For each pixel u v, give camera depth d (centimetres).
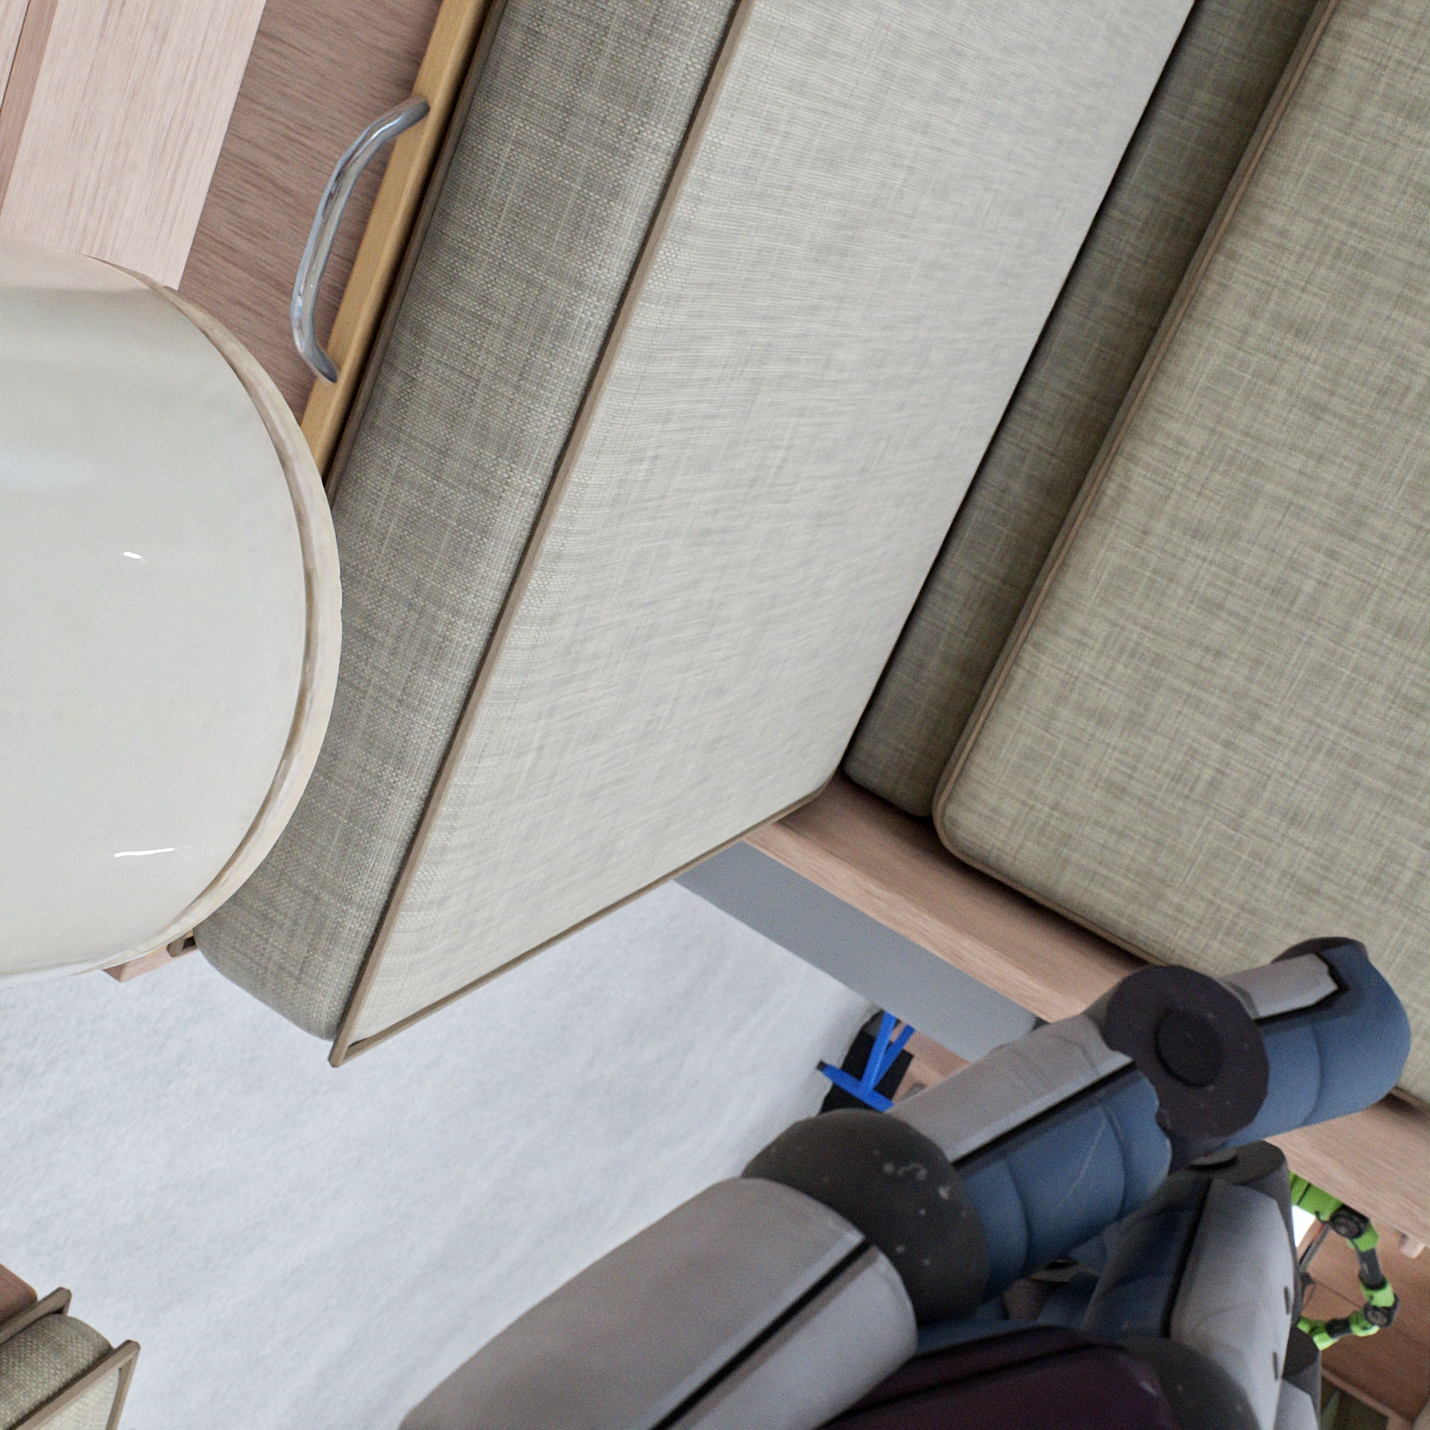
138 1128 165.7
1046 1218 13.9
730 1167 413.0
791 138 69.4
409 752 72.2
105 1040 153.3
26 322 19.6
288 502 22.5
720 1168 403.8
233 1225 194.2
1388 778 112.0
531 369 67.3
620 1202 339.0
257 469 22.1
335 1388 250.0
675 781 94.3
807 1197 13.1
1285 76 108.4
